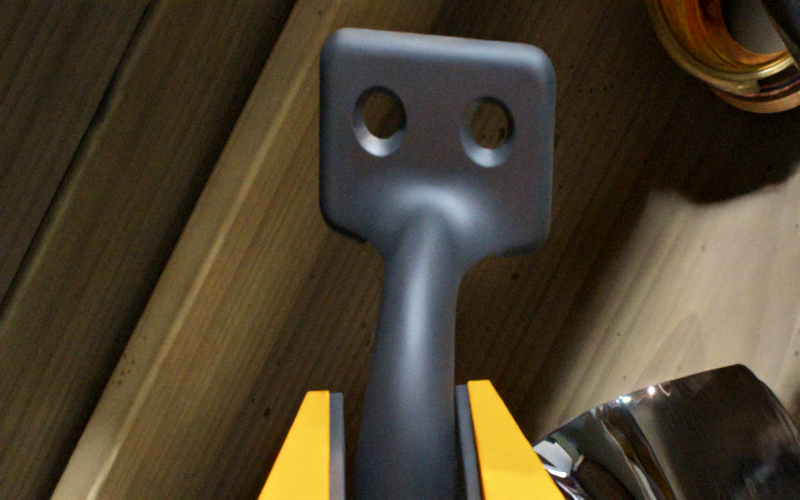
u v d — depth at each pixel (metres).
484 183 0.293
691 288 0.531
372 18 0.546
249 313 0.559
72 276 0.517
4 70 0.465
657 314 0.534
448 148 0.293
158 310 0.536
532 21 0.562
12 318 0.504
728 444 0.438
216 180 0.536
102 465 0.536
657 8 0.517
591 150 0.549
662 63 0.545
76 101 0.490
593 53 0.553
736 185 0.531
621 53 0.550
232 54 0.532
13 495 0.536
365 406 0.283
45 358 0.522
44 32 0.471
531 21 0.562
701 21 0.530
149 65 0.506
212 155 0.544
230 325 0.553
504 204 0.294
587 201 0.547
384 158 0.295
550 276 0.548
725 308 0.527
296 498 0.260
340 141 0.295
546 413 0.542
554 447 0.442
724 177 0.533
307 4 0.533
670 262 0.535
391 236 0.293
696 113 0.538
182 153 0.532
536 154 0.291
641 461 0.433
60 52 0.478
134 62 0.501
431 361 0.280
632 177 0.543
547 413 0.542
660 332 0.533
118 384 0.538
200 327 0.542
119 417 0.536
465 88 0.290
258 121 0.533
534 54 0.288
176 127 0.525
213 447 0.573
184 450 0.562
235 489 0.575
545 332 0.546
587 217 0.546
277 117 0.531
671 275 0.534
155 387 0.537
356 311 0.569
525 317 0.549
